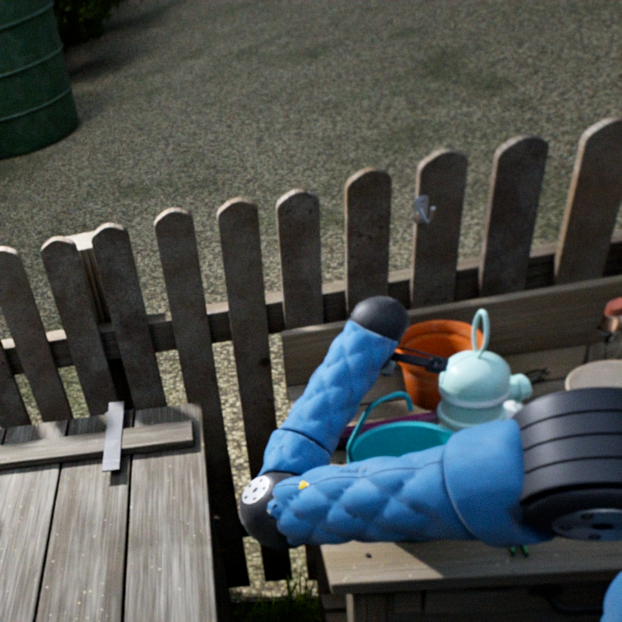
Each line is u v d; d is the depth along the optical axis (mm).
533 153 1165
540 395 1184
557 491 536
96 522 1191
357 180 1215
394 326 898
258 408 1543
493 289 1318
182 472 1234
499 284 1311
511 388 1029
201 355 1469
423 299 1343
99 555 1131
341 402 868
